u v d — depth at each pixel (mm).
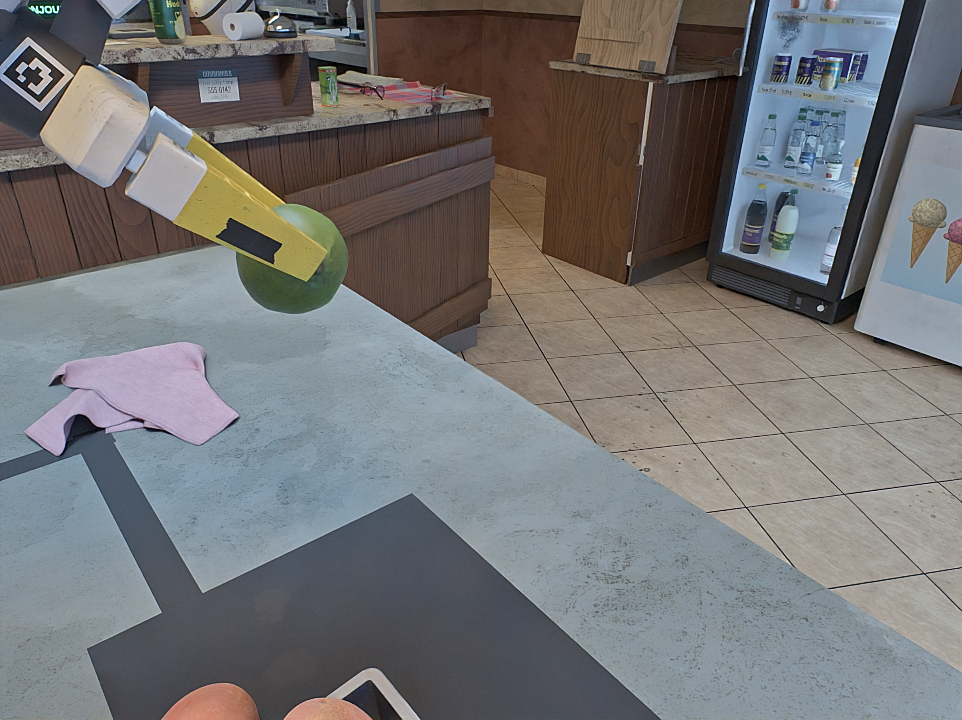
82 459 681
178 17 1612
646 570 565
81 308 981
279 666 478
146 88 1620
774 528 1859
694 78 2930
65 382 801
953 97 2851
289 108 1920
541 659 486
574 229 3433
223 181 325
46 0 1641
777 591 547
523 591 544
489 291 2574
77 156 302
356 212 1858
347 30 4962
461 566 561
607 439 2204
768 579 558
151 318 956
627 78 2945
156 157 308
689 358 2676
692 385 2501
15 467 669
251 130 1804
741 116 2877
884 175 2654
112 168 305
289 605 524
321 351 880
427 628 508
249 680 469
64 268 1679
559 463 686
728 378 2552
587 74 3093
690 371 2589
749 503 1946
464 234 2360
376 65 4339
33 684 468
